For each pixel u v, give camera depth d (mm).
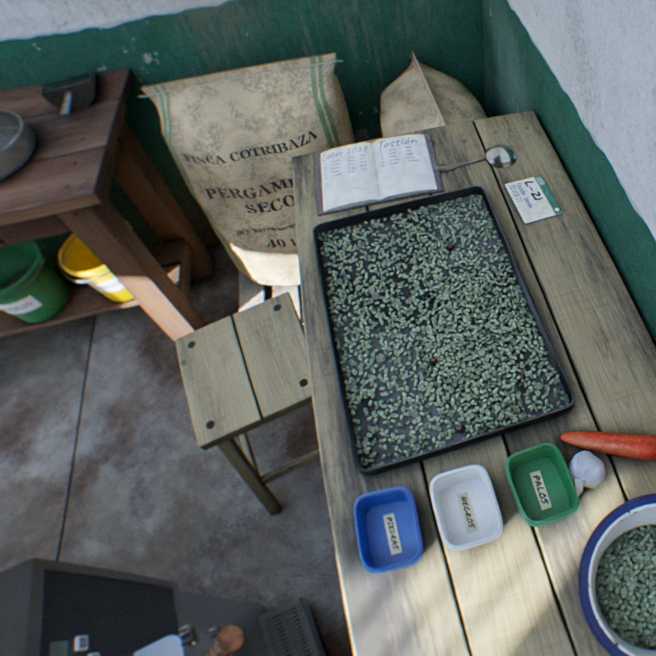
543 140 1277
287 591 1340
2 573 597
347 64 1645
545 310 1000
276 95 1328
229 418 1121
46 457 1491
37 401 1595
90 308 1551
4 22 1195
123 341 1750
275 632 1203
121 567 1332
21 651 554
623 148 929
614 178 999
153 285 1432
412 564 696
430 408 872
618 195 1000
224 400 1145
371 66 1681
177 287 1584
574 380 921
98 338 1750
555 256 1074
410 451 825
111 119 1225
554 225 1122
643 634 675
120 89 1301
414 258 1045
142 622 755
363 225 1092
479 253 1063
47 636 587
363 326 951
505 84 1599
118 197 1700
